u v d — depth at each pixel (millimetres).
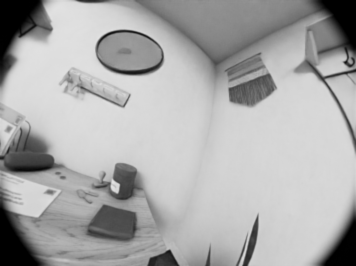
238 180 376
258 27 317
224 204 365
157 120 475
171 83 542
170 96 533
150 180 423
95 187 191
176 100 559
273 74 325
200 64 784
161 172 467
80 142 230
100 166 279
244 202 288
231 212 308
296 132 193
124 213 152
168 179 489
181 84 594
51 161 105
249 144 405
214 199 432
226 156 510
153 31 445
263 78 380
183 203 541
